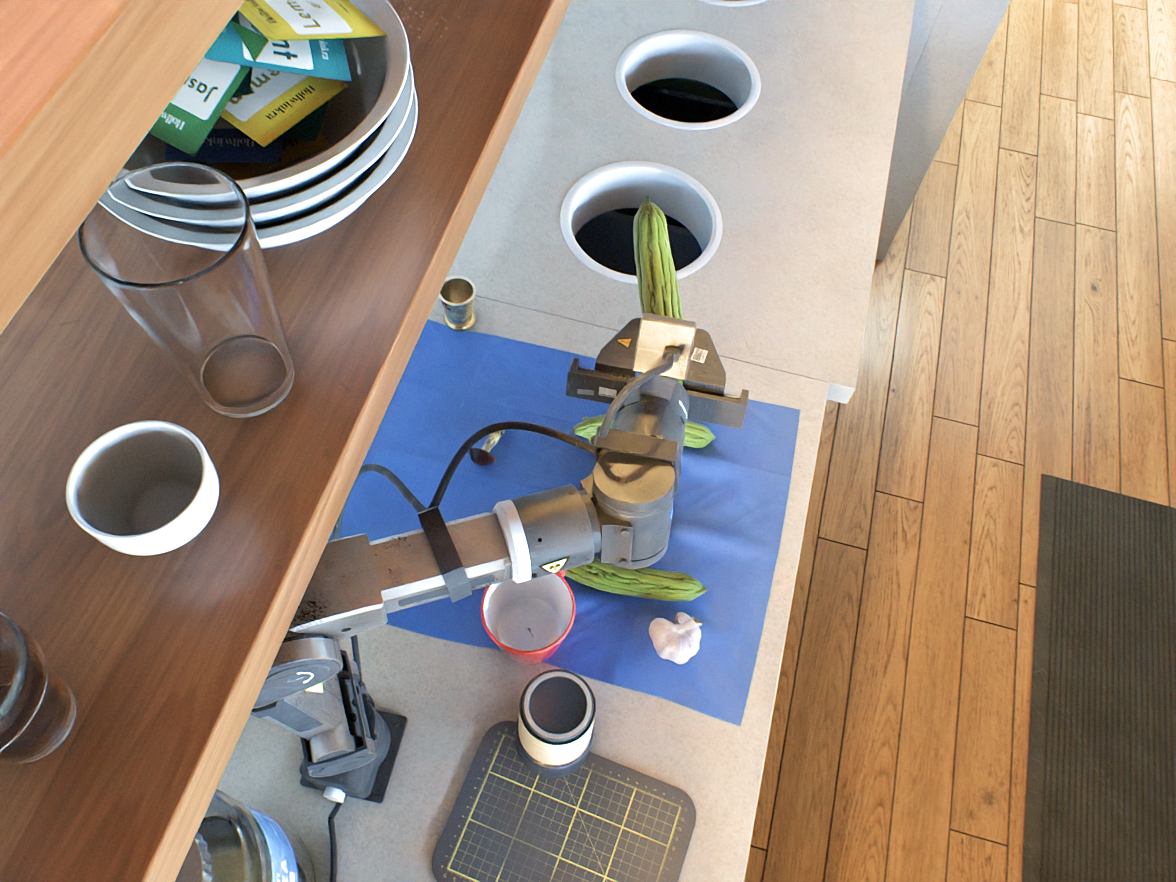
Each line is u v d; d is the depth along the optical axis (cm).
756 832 174.7
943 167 263.3
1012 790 180.4
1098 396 226.8
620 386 74.7
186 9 27.9
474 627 103.1
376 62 54.3
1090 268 247.0
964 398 224.9
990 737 185.3
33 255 24.3
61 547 47.5
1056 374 229.6
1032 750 184.0
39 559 47.1
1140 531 208.6
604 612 104.5
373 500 110.2
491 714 98.6
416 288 56.6
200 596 46.5
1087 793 180.3
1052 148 269.0
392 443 114.0
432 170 61.5
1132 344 235.1
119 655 44.9
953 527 207.7
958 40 187.3
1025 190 260.2
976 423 221.5
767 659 102.8
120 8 25.2
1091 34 295.3
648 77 159.8
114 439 45.9
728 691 100.8
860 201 137.4
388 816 93.3
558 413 117.2
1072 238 252.0
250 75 50.2
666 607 105.1
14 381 52.2
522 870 91.1
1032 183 261.7
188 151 48.3
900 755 182.8
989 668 192.2
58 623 45.6
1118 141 271.6
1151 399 227.1
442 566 60.2
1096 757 183.6
